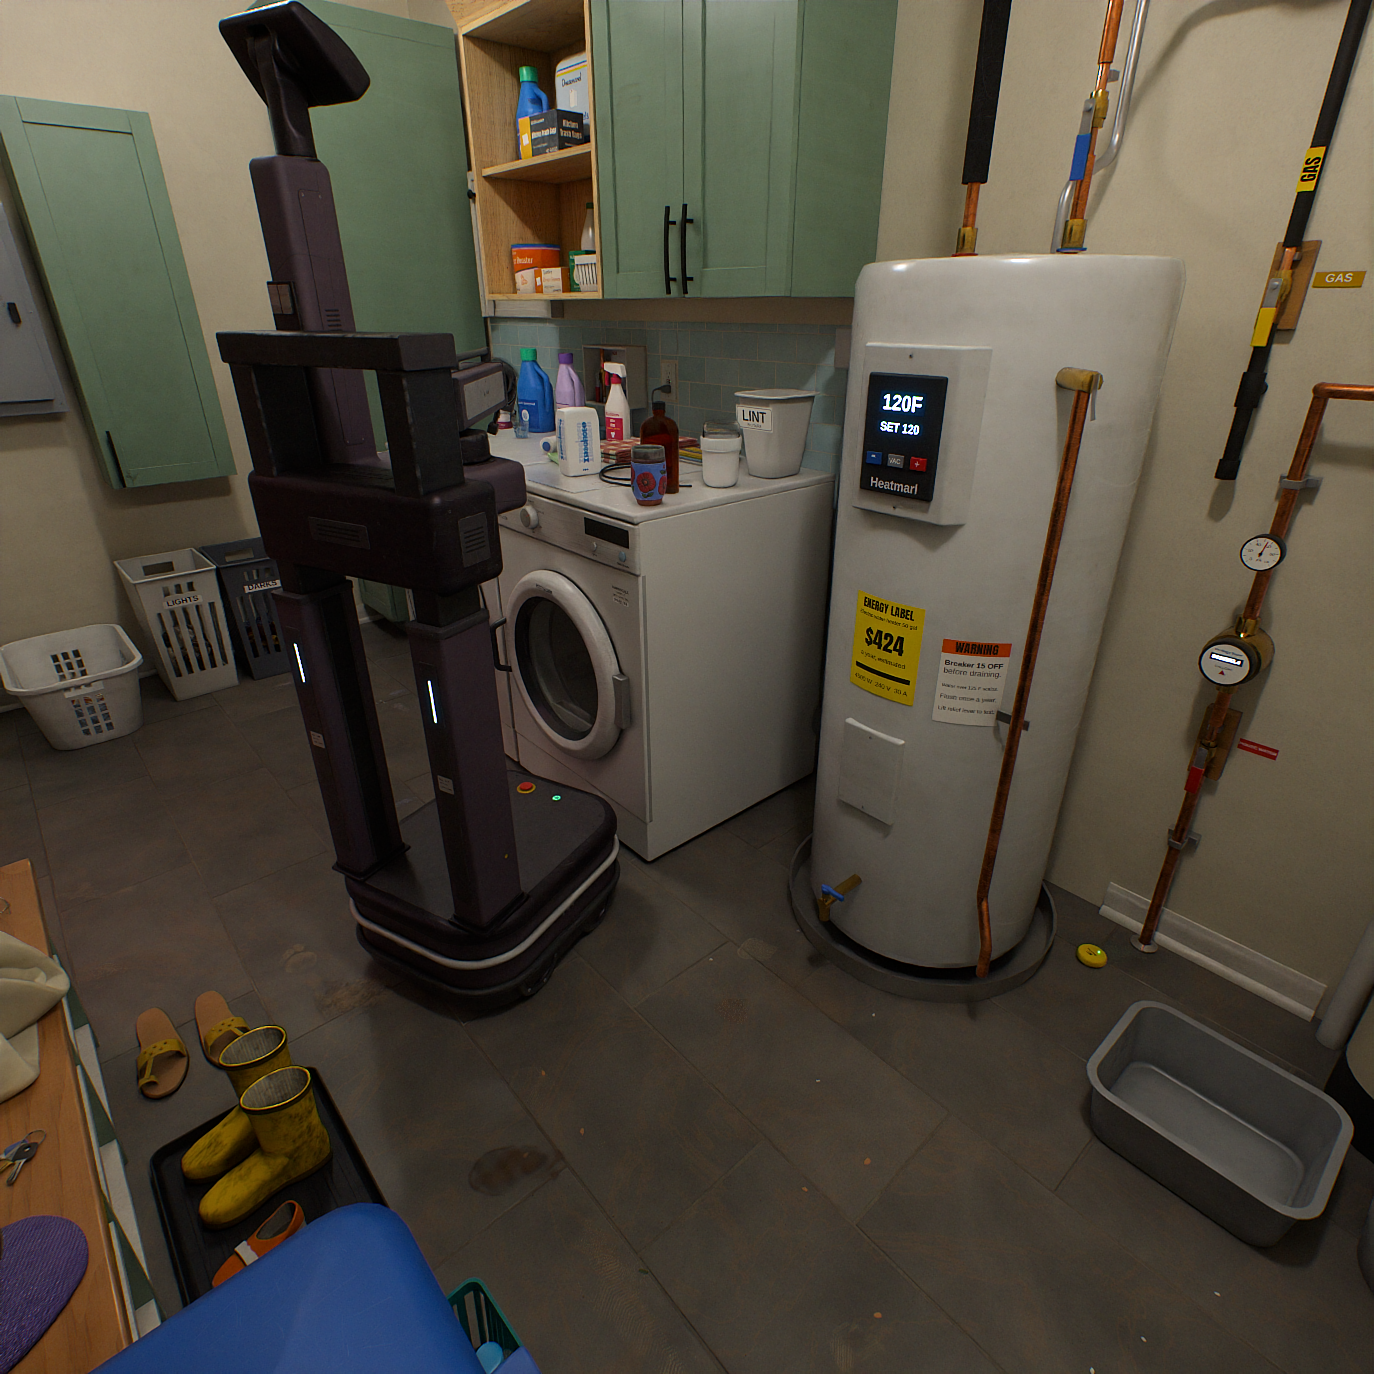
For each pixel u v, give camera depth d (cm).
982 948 157.5
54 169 252.3
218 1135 140.6
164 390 289.5
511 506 151.5
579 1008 174.4
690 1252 129.5
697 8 177.0
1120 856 194.9
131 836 231.7
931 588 142.3
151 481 295.2
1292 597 153.0
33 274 271.8
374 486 127.5
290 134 127.9
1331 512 144.7
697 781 219.4
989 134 137.0
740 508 196.0
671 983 180.7
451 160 310.3
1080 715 161.3
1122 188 154.5
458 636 133.8
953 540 137.2
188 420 297.3
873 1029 169.1
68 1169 94.8
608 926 197.4
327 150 282.2
